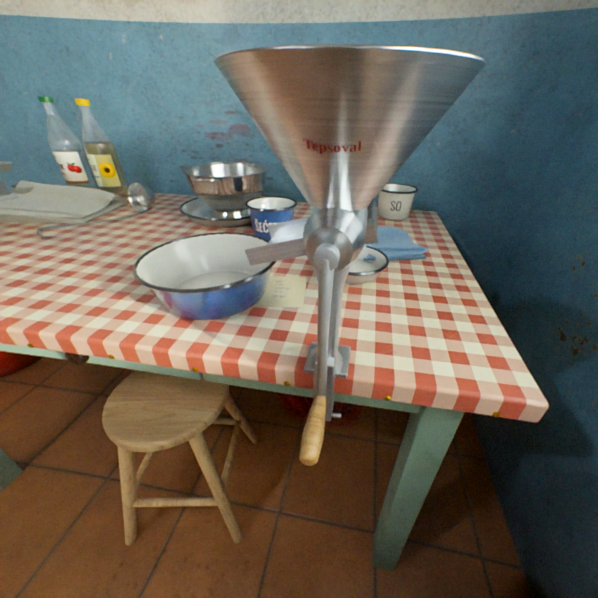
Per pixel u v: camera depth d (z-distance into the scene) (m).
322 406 0.320
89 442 1.115
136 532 0.862
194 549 0.851
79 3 0.904
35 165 1.204
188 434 0.663
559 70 0.797
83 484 0.994
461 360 0.393
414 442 0.505
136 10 0.885
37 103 1.075
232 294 0.423
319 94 0.177
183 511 0.929
